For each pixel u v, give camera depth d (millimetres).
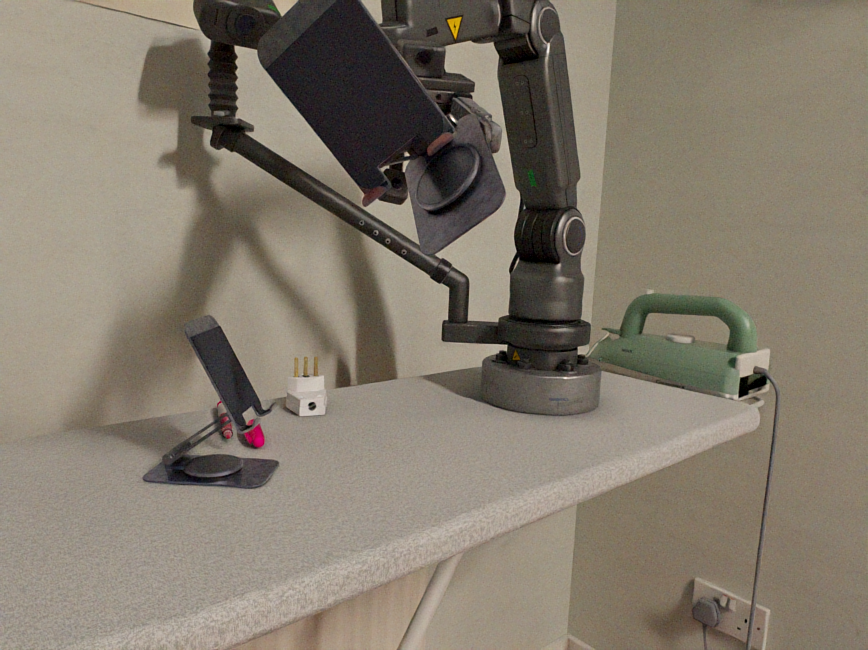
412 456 588
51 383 765
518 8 640
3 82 693
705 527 1313
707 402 829
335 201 783
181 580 371
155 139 803
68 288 762
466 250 1188
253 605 359
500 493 513
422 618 759
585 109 1361
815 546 1160
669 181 1317
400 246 796
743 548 1258
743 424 775
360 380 1068
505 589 1413
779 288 1173
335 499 489
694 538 1333
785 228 1159
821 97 1101
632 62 1360
